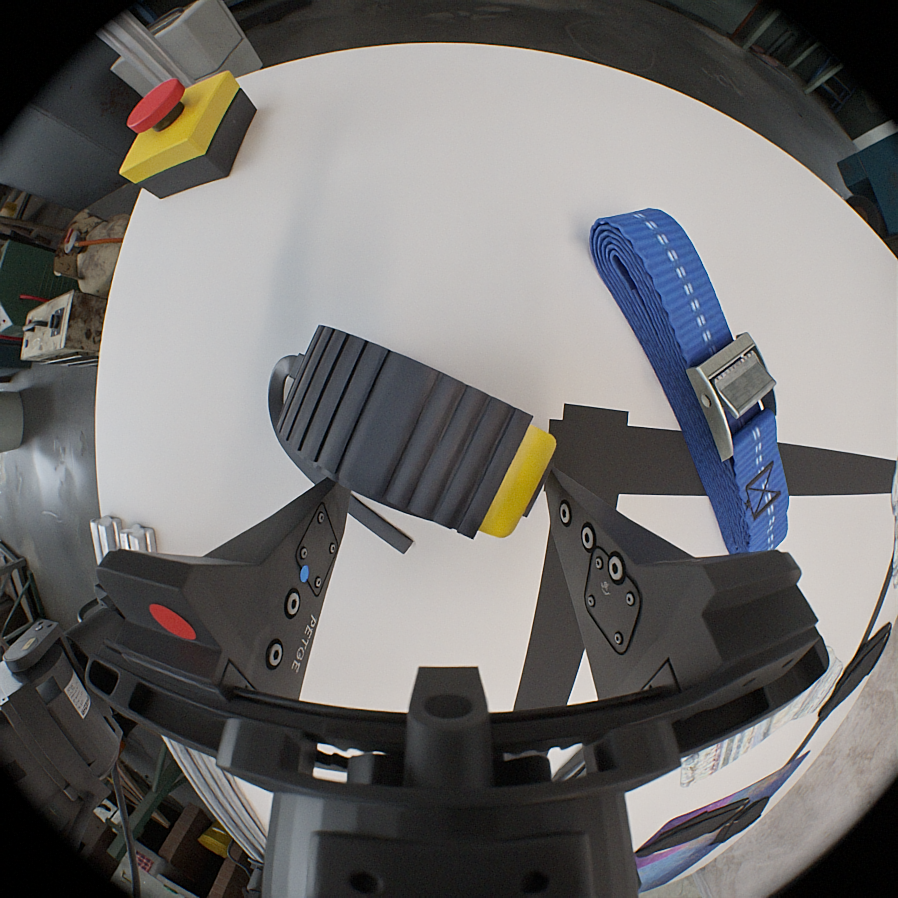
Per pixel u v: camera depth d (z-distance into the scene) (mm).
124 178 750
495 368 178
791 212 158
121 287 173
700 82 712
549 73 154
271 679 72
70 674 87
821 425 177
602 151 162
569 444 181
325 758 56
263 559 73
